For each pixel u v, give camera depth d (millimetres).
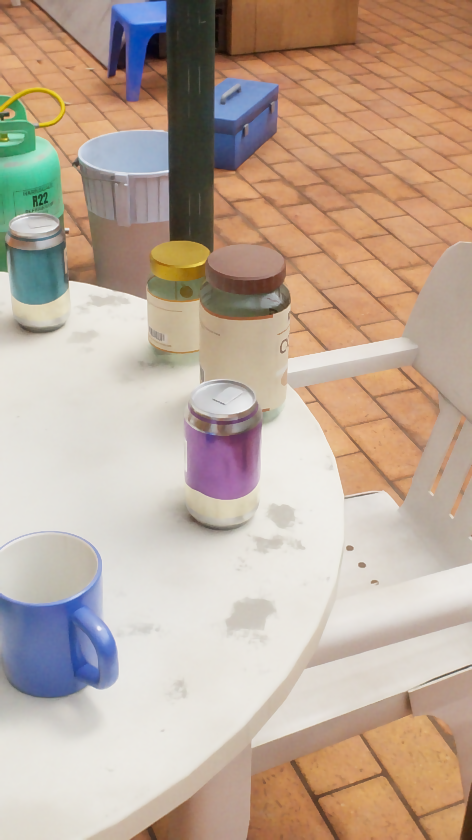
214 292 1121
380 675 1267
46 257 1216
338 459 2334
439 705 1282
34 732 794
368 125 4060
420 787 1647
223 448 928
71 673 810
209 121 1412
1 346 1244
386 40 5022
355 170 3688
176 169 1442
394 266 3096
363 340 2750
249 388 951
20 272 1225
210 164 1446
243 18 4707
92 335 1268
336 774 1665
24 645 789
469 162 3769
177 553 958
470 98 4350
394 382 2590
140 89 4370
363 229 3298
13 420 1123
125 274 2818
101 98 4271
